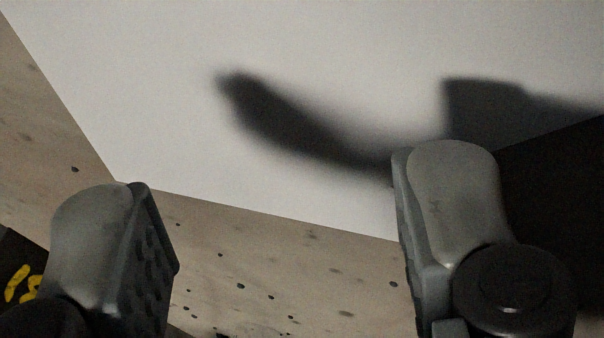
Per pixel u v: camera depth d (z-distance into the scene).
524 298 0.077
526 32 0.103
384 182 0.150
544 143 0.125
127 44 0.136
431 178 0.092
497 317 0.077
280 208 0.175
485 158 0.094
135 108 0.156
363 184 0.153
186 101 0.147
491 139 0.127
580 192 0.134
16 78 0.163
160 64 0.138
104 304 0.087
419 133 0.132
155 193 0.194
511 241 0.086
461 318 0.078
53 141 0.186
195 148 0.163
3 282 0.255
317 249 0.192
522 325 0.075
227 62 0.131
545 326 0.075
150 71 0.142
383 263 0.187
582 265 0.157
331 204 0.166
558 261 0.081
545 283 0.078
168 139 0.163
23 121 0.181
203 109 0.148
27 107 0.174
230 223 0.196
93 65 0.146
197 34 0.127
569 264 0.158
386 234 0.170
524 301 0.077
